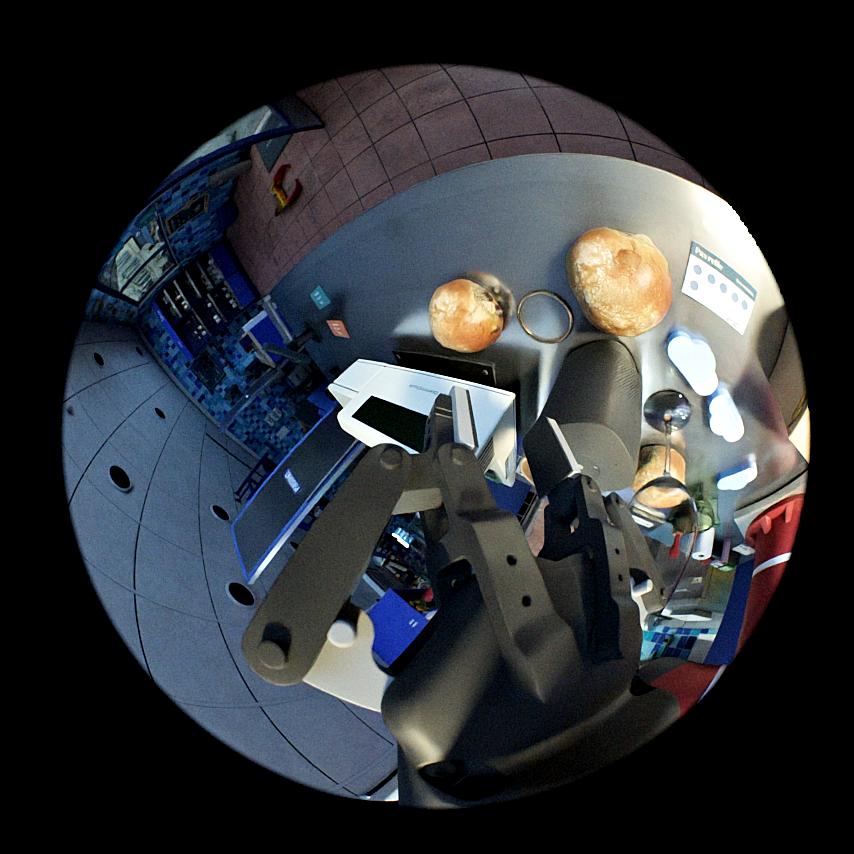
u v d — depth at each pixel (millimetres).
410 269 263
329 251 299
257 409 4060
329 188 776
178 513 951
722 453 125
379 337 451
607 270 99
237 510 1971
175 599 398
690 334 103
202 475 1729
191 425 2205
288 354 567
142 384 1125
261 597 1145
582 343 208
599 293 114
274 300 618
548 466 91
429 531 63
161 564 468
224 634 535
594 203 83
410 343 407
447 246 206
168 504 882
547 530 79
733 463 111
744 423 80
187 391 2558
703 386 112
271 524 746
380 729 506
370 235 237
